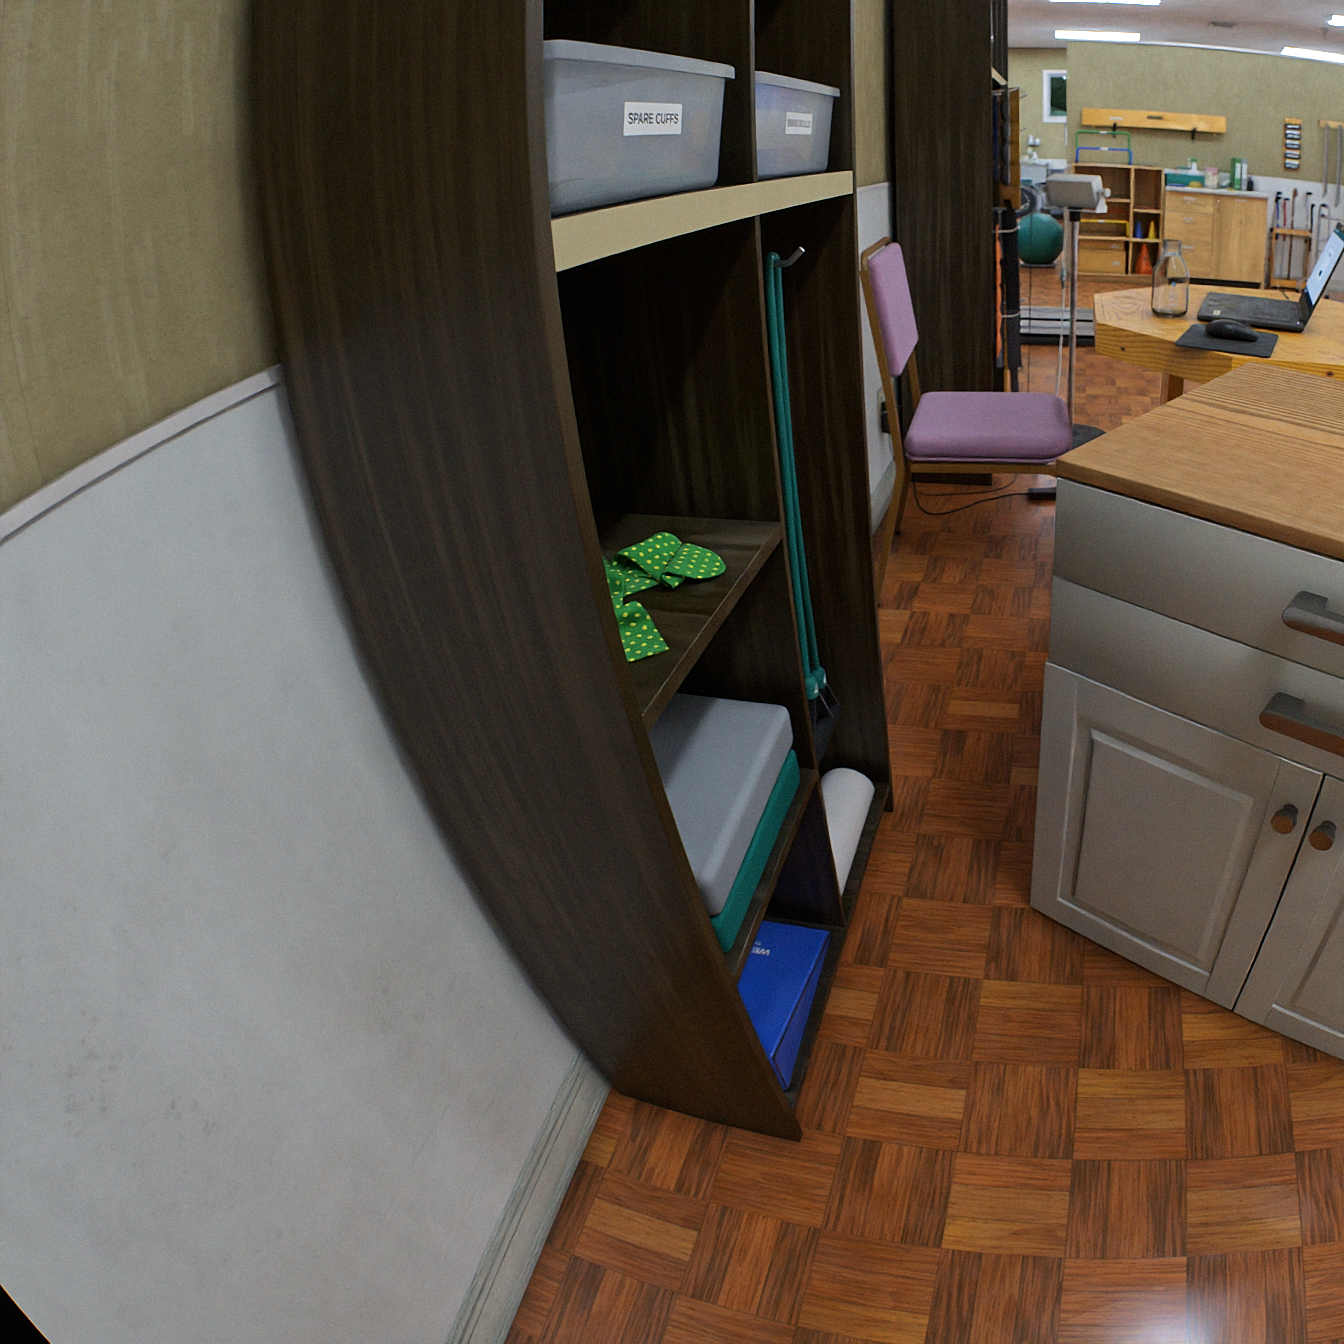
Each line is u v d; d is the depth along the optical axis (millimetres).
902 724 1688
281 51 340
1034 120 12902
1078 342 4715
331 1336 234
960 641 1977
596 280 746
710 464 814
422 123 360
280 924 413
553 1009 791
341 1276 298
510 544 467
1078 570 950
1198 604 857
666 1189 732
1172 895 1020
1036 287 6645
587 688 508
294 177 378
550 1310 515
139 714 314
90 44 208
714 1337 537
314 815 480
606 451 824
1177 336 1612
